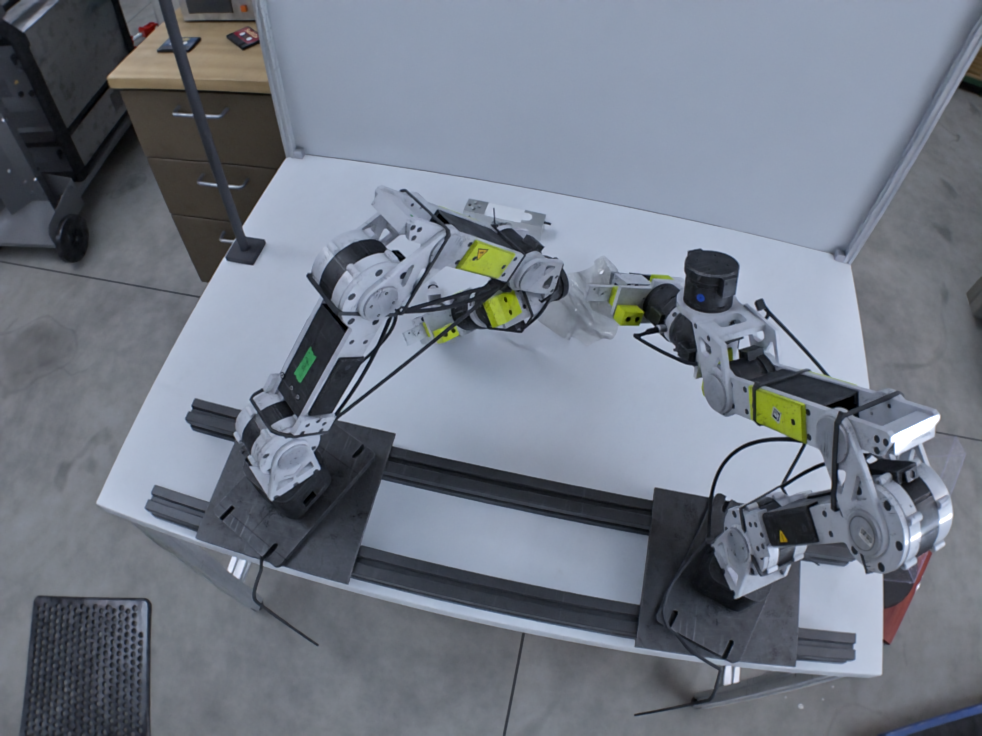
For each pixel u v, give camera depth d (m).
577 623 0.779
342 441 0.890
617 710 1.426
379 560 0.814
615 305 0.790
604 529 0.890
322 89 1.164
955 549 1.650
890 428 0.446
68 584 1.508
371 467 0.881
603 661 1.495
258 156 1.490
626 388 1.021
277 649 1.475
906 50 0.825
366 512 0.844
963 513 1.716
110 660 1.401
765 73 0.942
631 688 1.457
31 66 1.767
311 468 0.776
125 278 2.115
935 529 0.438
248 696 1.402
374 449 0.896
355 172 1.284
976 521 1.700
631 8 0.910
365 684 1.443
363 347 0.683
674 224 1.234
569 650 1.510
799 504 0.583
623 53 0.981
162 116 1.419
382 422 0.972
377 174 1.282
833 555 0.829
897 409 0.486
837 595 0.835
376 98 1.161
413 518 0.890
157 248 2.197
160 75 1.305
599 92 1.054
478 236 0.708
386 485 0.916
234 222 1.077
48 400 1.825
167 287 2.096
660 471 0.943
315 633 1.506
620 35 0.955
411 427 0.969
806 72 0.917
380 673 1.460
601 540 0.881
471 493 0.885
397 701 1.424
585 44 0.983
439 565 0.814
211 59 1.337
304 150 1.302
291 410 0.724
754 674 1.471
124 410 1.824
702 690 1.452
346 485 0.854
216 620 1.502
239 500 0.832
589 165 1.192
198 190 1.628
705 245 1.207
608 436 0.973
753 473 0.944
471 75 1.080
